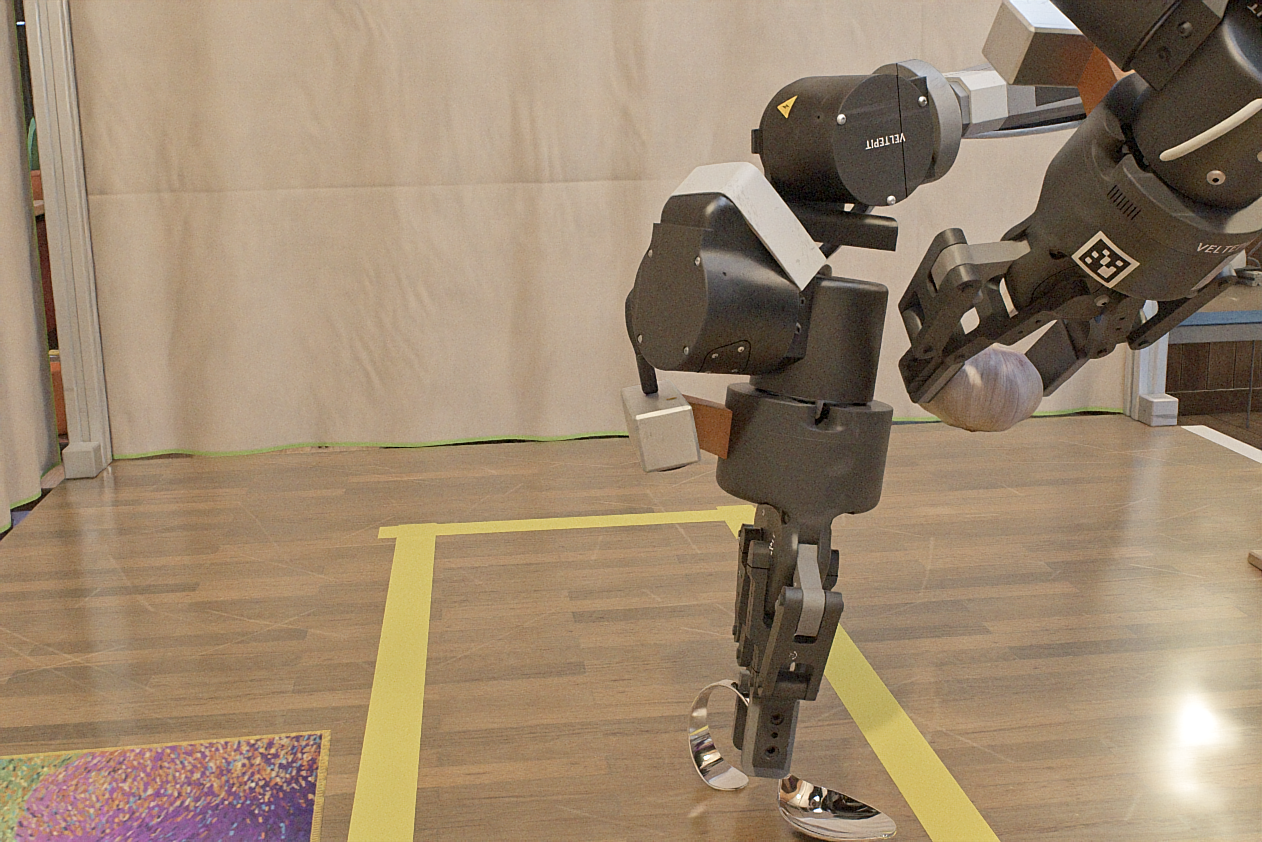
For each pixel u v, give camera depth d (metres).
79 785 0.697
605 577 0.989
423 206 1.328
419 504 1.176
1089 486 1.191
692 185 0.602
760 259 0.594
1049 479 1.214
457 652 0.860
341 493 1.213
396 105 1.308
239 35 1.277
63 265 1.266
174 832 0.650
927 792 0.677
